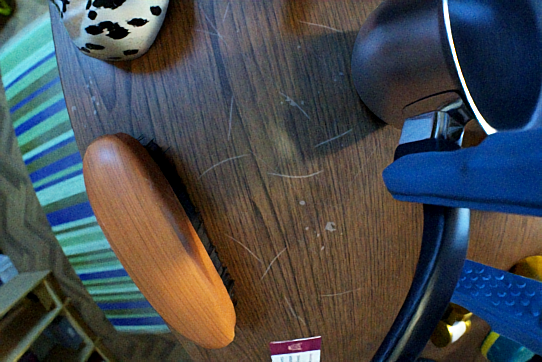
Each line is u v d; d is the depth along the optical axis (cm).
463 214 6.2
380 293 20.8
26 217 108.4
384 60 9.0
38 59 80.8
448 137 7.7
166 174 14.5
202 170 16.1
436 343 21.6
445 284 5.9
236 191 16.7
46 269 121.4
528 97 6.9
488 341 26.7
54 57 82.1
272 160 16.2
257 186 16.7
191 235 14.2
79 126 14.4
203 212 17.1
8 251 115.9
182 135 15.3
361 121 15.6
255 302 20.1
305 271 19.2
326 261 19.1
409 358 6.1
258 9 12.9
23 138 92.9
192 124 15.1
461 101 6.4
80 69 13.1
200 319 14.5
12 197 103.5
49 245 115.4
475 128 7.4
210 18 12.9
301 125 15.5
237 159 16.0
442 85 6.8
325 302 20.6
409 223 18.5
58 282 125.1
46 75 84.4
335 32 13.6
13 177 99.6
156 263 12.9
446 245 6.0
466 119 7.1
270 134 15.6
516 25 6.4
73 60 12.8
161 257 12.7
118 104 14.2
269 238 18.0
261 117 15.2
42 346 119.9
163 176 13.4
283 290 19.8
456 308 20.2
